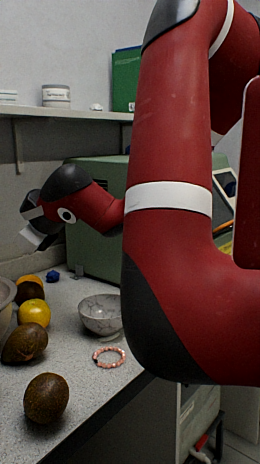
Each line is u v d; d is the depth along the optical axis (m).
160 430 1.033
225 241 1.109
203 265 0.379
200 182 0.414
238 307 0.353
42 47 1.173
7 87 1.098
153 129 0.426
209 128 0.446
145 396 1.044
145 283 0.381
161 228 0.392
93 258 1.167
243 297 0.356
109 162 1.047
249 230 0.322
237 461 1.593
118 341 0.843
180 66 0.438
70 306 1.012
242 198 0.318
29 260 1.226
